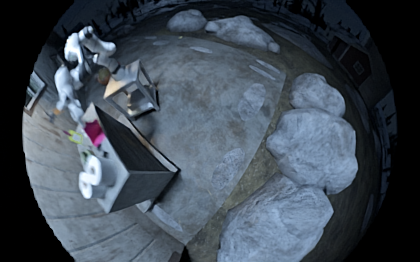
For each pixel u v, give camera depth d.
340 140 0.456
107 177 0.267
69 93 0.153
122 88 0.733
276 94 1.360
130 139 0.754
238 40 1.835
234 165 1.037
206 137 1.150
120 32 3.430
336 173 0.431
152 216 0.830
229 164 1.042
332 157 0.495
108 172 0.279
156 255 0.378
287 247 0.304
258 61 1.647
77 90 1.255
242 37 1.744
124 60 1.942
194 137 1.152
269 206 0.637
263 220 0.570
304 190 0.555
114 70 0.627
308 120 0.744
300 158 0.752
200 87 1.397
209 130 1.177
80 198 0.282
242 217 0.690
